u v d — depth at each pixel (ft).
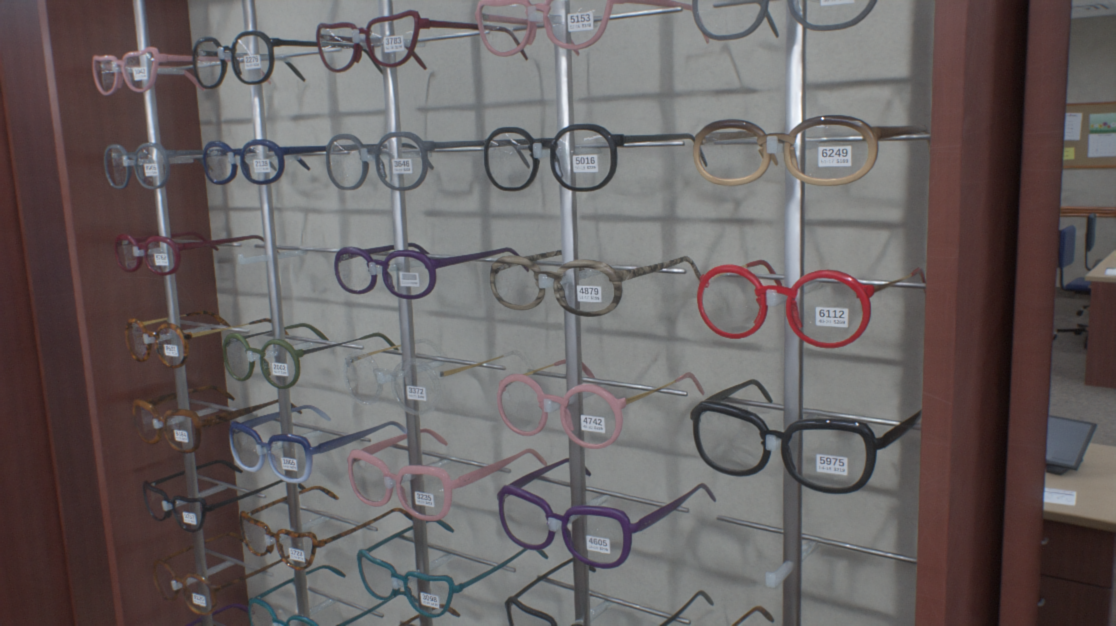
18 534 4.839
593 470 3.176
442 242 3.400
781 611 2.852
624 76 2.861
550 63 3.007
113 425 3.897
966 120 1.799
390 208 3.523
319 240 3.781
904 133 2.066
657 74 2.796
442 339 3.479
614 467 3.123
